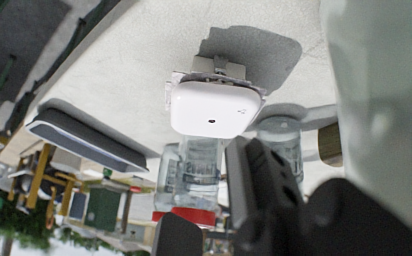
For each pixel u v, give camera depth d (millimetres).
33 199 814
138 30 153
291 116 232
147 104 242
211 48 163
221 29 147
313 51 152
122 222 4130
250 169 72
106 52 176
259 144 75
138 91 222
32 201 809
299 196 65
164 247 92
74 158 857
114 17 160
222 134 191
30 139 920
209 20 141
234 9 132
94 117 285
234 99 146
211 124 176
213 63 170
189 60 177
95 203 4601
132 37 160
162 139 323
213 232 4543
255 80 189
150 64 185
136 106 248
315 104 208
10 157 1409
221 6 131
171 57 176
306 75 175
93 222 4391
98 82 214
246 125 176
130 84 213
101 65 191
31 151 1119
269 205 56
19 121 1606
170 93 168
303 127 249
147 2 134
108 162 403
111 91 226
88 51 180
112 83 214
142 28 152
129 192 4355
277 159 78
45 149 897
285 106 217
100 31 172
